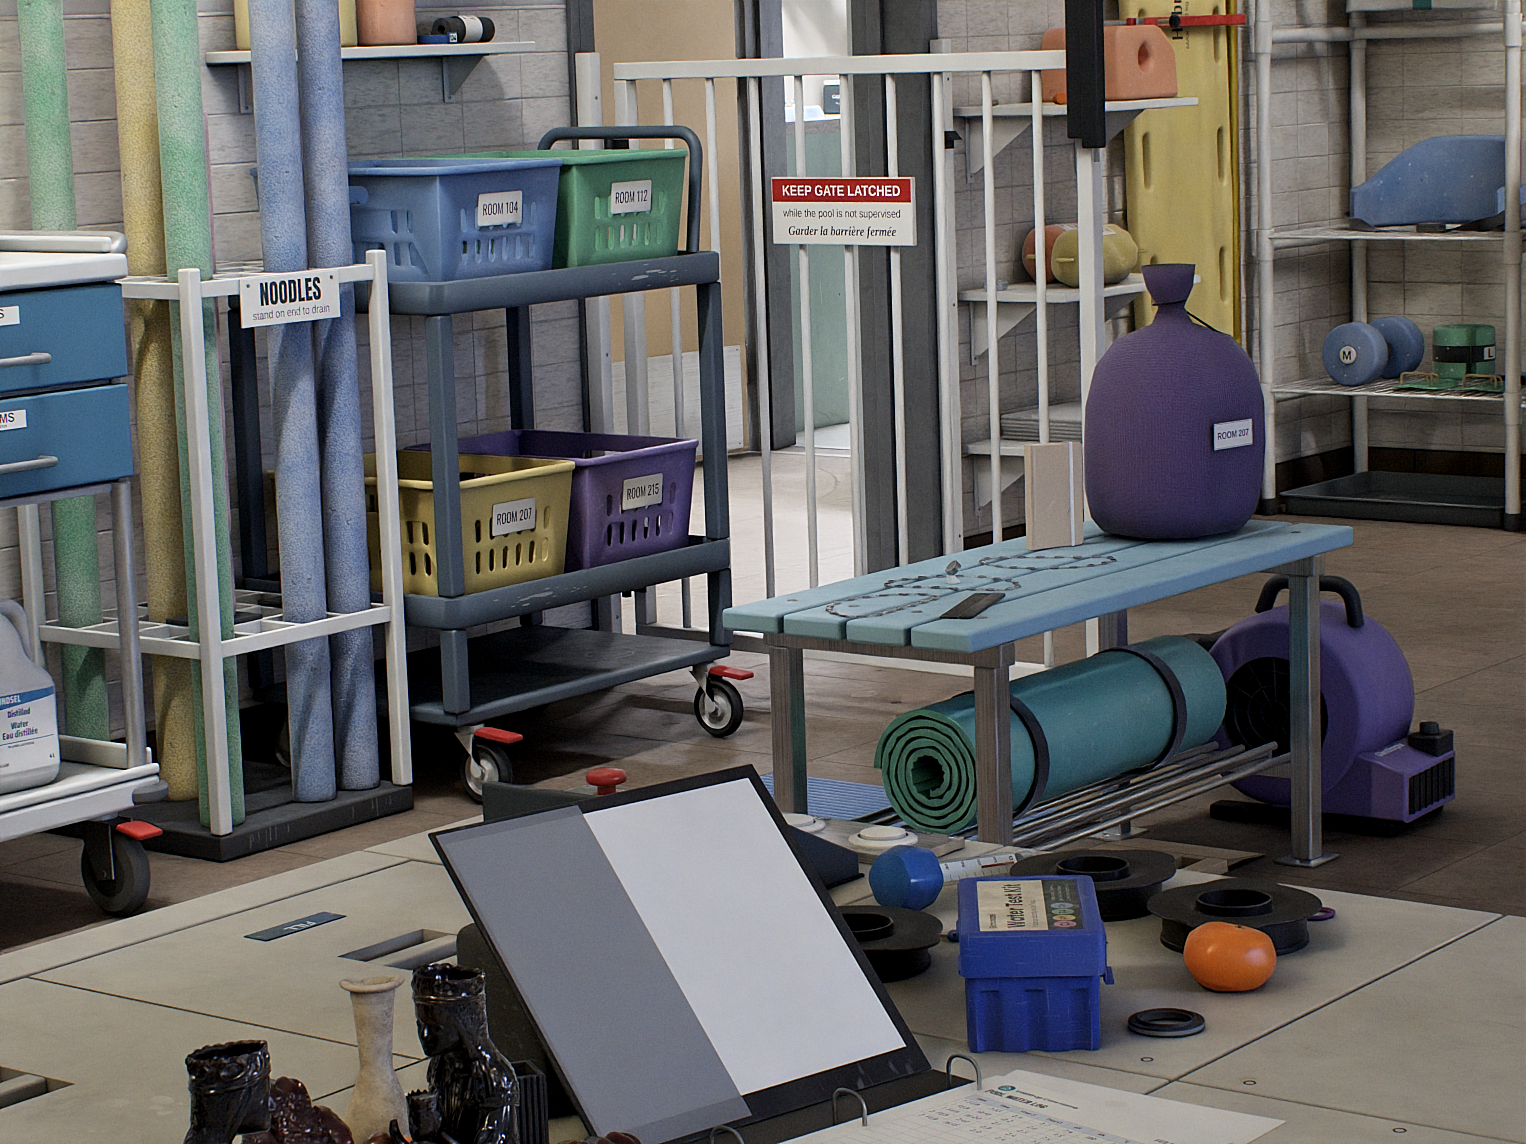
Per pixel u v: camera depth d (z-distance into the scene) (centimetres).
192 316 487.8
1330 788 495.4
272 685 554.5
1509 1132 229.5
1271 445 812.2
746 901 248.3
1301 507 811.8
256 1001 272.1
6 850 512.4
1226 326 787.5
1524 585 702.9
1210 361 466.7
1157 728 460.0
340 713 525.0
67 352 453.9
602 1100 230.5
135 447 540.3
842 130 585.1
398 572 524.7
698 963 242.3
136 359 513.7
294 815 511.2
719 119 947.0
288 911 300.3
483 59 597.8
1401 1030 253.4
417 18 584.2
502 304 527.7
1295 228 829.0
